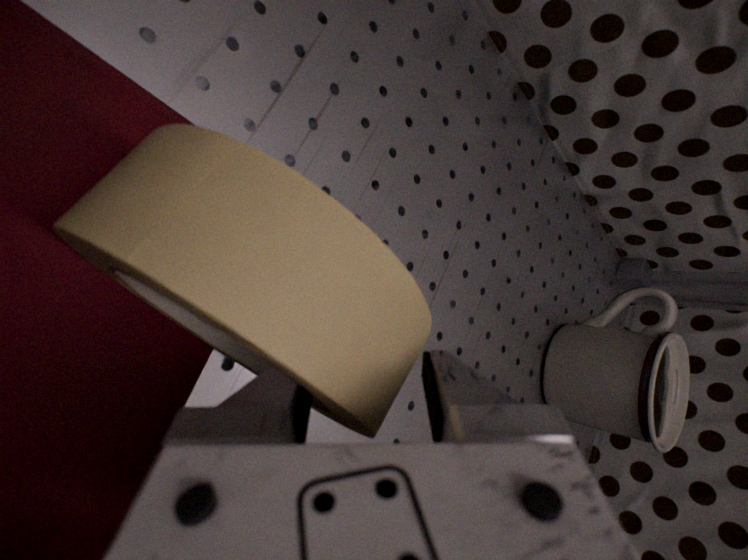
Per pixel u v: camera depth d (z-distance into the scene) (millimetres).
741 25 241
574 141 366
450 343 296
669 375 352
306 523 62
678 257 441
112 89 160
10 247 143
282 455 73
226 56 190
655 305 487
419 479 69
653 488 400
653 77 288
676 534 372
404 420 270
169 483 68
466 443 75
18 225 144
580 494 66
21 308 145
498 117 324
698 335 442
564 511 64
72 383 155
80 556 158
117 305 163
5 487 144
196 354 183
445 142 286
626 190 390
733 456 374
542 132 366
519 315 352
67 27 153
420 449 74
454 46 288
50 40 147
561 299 398
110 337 162
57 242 151
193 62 181
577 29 282
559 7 275
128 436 167
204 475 70
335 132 229
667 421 353
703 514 368
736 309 428
